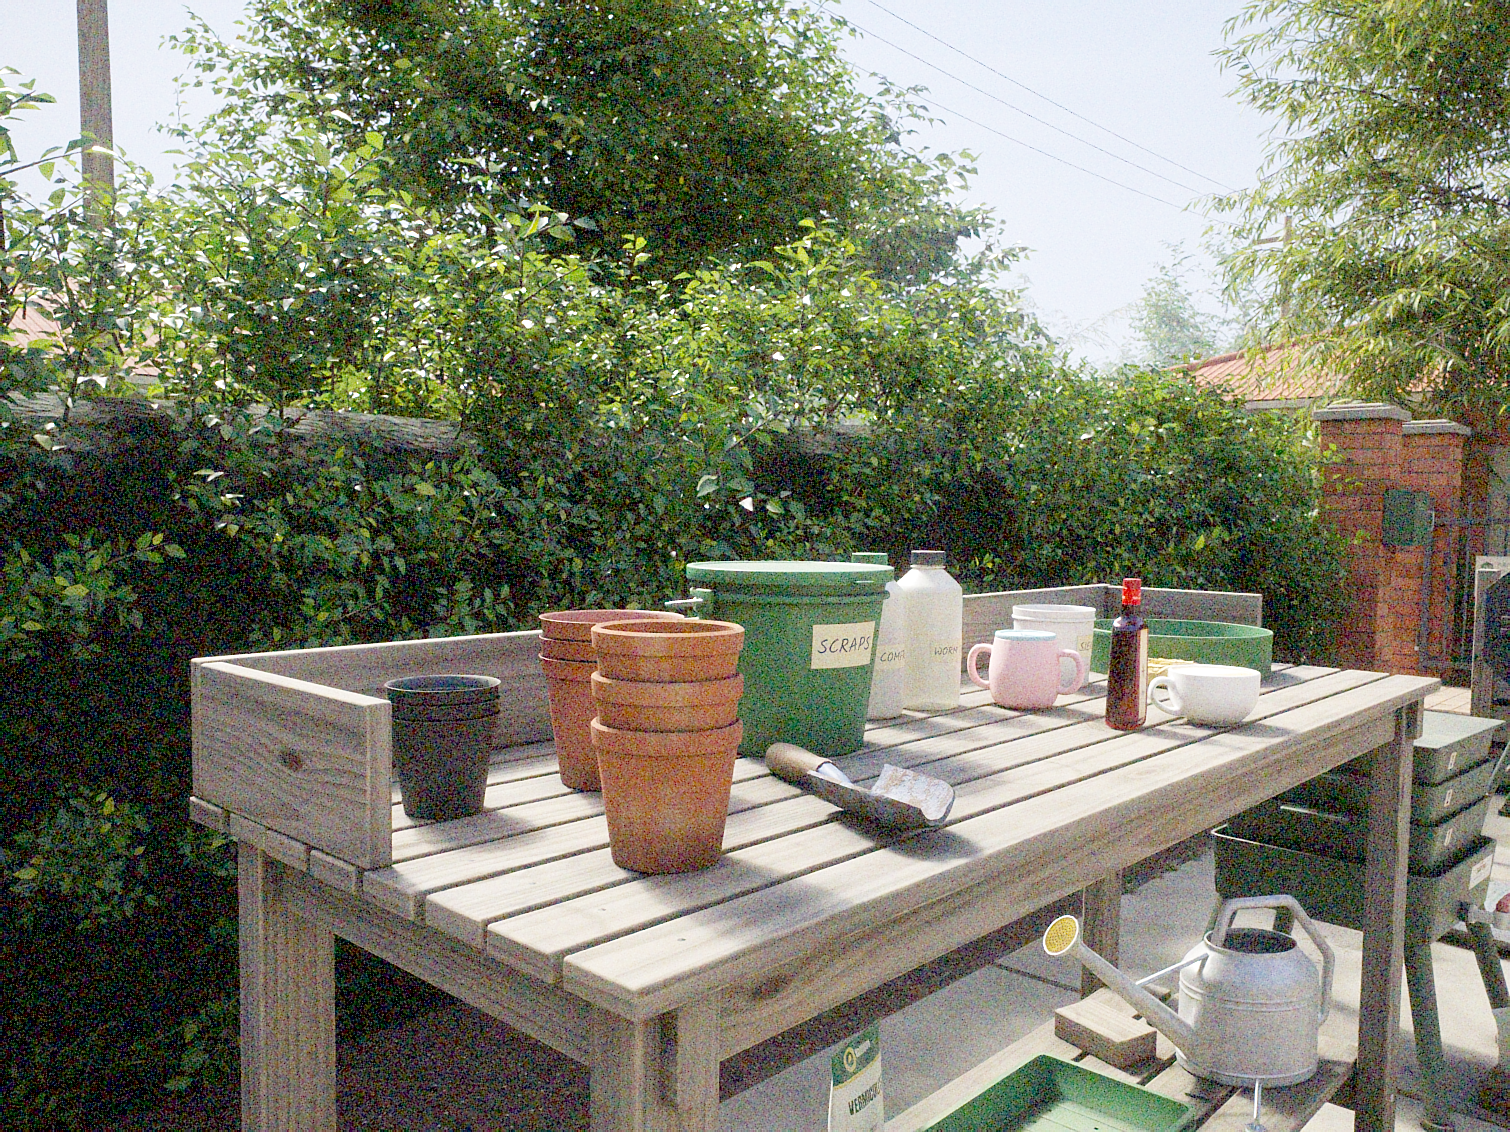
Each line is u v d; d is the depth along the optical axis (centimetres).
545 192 1006.2
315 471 231.1
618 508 279.6
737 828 93.5
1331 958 190.1
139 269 227.1
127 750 194.0
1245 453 521.0
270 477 202.7
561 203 1023.7
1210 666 147.9
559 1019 73.8
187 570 205.0
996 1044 237.1
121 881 181.7
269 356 223.0
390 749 81.9
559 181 1011.2
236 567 211.3
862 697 122.8
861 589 119.0
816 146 1102.3
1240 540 548.9
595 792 104.6
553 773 112.8
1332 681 181.2
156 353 254.7
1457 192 943.5
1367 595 652.3
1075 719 144.9
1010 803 104.0
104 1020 198.9
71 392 195.8
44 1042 187.4
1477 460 879.5
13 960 186.6
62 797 187.2
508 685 122.8
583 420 263.0
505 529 255.6
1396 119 949.0
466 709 94.0
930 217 1768.4
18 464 193.0
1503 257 939.7
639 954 66.8
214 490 206.0
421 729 93.2
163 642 200.5
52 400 211.0
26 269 176.8
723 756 81.8
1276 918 268.0
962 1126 155.1
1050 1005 256.3
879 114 2027.9
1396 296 850.2
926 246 1910.5
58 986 192.4
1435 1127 204.3
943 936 90.8
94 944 195.2
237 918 212.8
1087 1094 165.6
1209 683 138.7
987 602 191.0
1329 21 982.0
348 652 109.3
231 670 95.6
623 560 282.5
